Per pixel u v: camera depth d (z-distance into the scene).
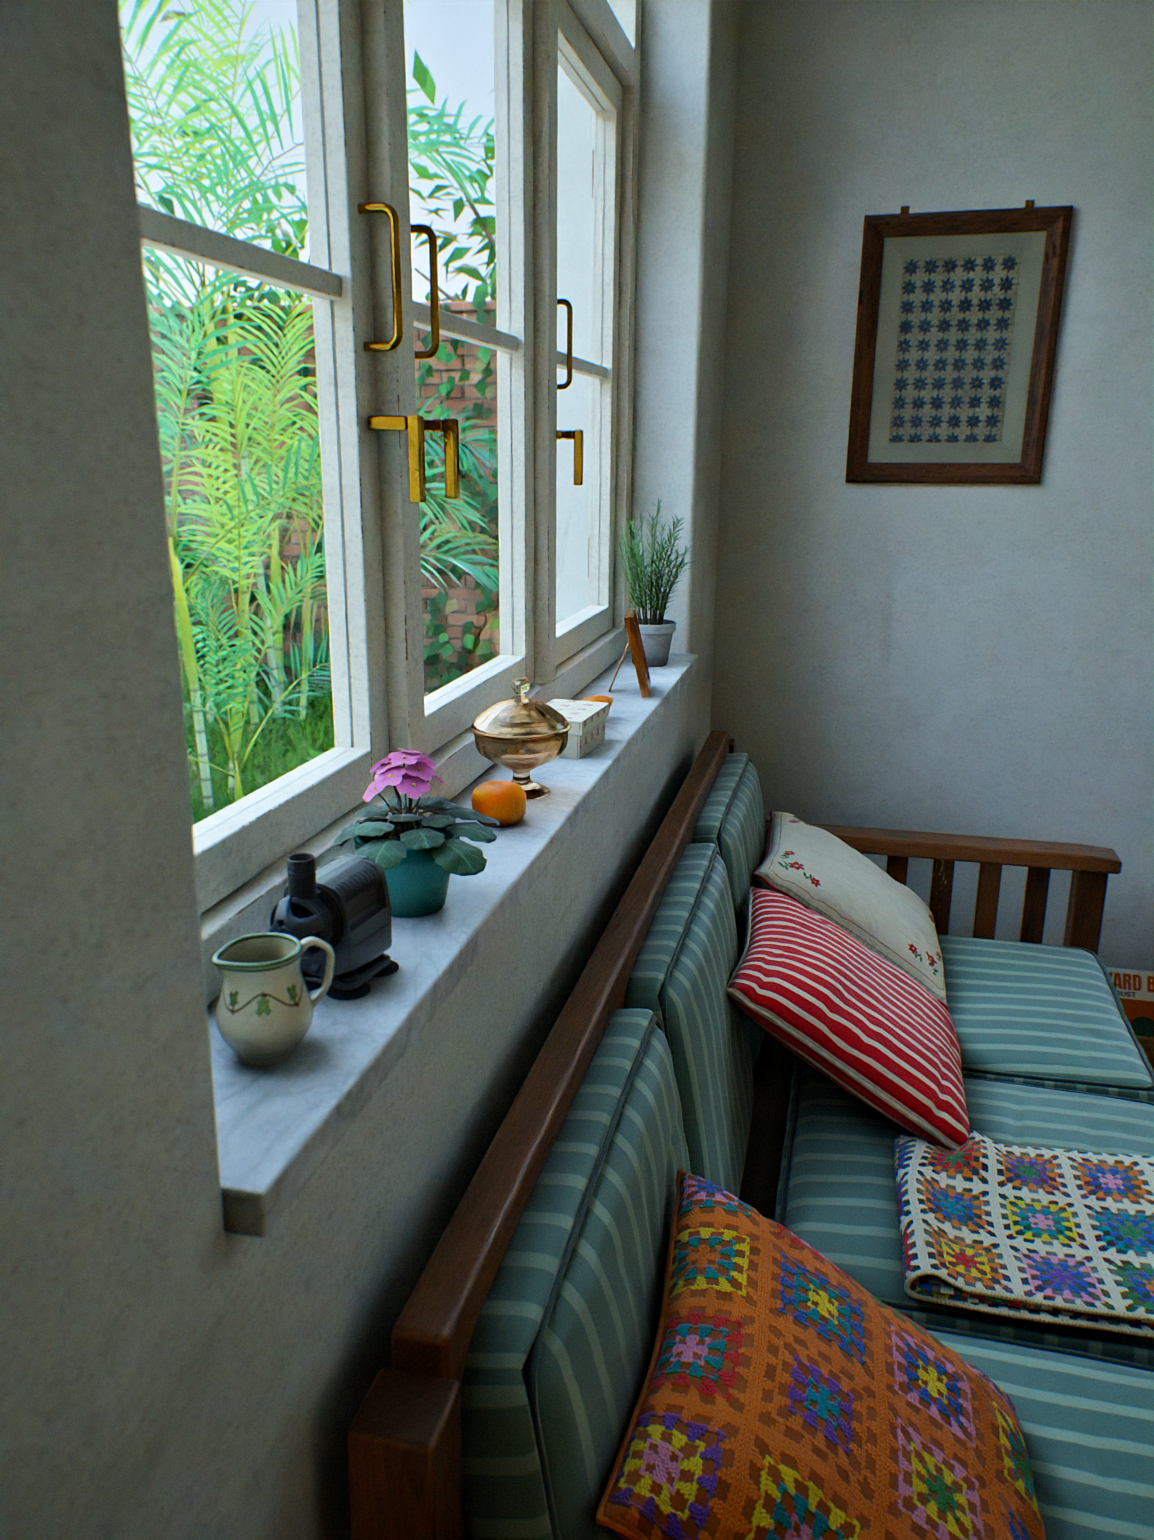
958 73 2.462
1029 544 2.657
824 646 2.820
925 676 2.783
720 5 2.232
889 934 2.141
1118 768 2.736
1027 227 2.488
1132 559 2.617
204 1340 0.646
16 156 0.447
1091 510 2.611
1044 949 2.421
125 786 0.538
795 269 2.625
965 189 2.511
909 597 2.746
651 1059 1.277
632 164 2.183
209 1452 0.662
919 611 2.749
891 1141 1.734
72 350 0.483
